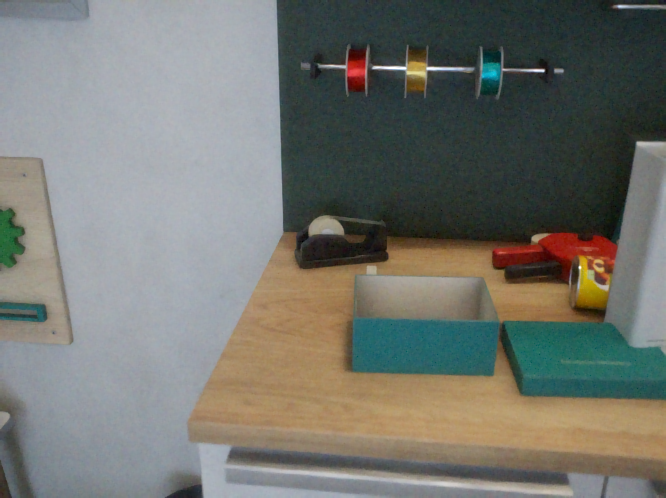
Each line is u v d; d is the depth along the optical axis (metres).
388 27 1.068
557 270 1.021
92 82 1.181
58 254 1.326
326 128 1.143
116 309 1.360
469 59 1.072
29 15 1.136
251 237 1.263
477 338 0.775
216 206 1.247
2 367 1.452
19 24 1.156
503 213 1.165
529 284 1.026
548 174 1.130
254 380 0.785
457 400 0.750
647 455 0.667
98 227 1.292
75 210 1.283
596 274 0.912
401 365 0.794
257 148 1.194
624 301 0.823
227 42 1.127
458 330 0.772
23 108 1.215
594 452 0.671
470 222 1.179
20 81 1.196
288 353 0.840
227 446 0.746
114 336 1.387
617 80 1.059
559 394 0.756
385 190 1.174
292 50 1.099
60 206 1.284
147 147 1.217
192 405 1.433
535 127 1.102
